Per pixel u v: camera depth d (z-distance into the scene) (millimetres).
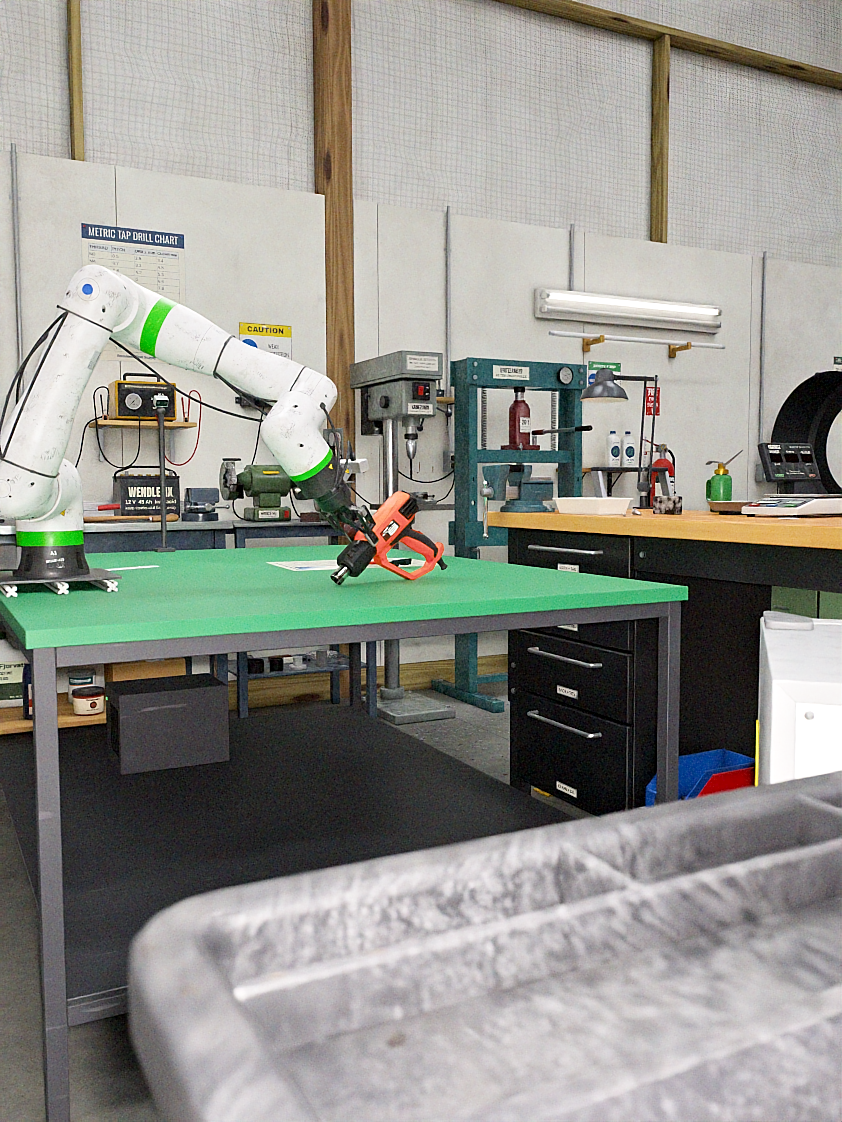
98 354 1902
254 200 4437
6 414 4023
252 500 4521
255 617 1638
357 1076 372
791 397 5818
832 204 6261
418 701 4512
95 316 1861
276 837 2259
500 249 5037
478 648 5127
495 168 5138
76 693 3676
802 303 6036
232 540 4490
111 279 1863
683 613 2611
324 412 2046
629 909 467
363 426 4607
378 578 2275
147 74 4292
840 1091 362
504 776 3498
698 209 5780
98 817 2400
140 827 2329
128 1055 1792
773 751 897
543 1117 302
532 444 4787
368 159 4806
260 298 4478
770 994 431
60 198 4065
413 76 4890
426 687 5003
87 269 1851
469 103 5043
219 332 2058
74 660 1520
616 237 5365
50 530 2052
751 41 5881
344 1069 377
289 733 3207
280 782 2677
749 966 456
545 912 449
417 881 493
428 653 4993
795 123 6089
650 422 5553
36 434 1864
